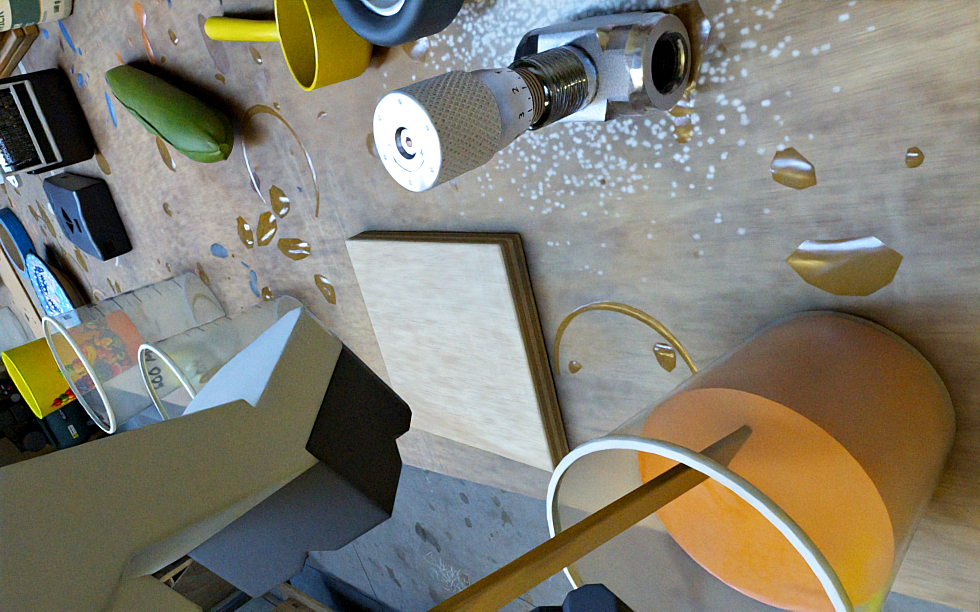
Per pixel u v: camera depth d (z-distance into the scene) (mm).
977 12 181
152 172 599
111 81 509
